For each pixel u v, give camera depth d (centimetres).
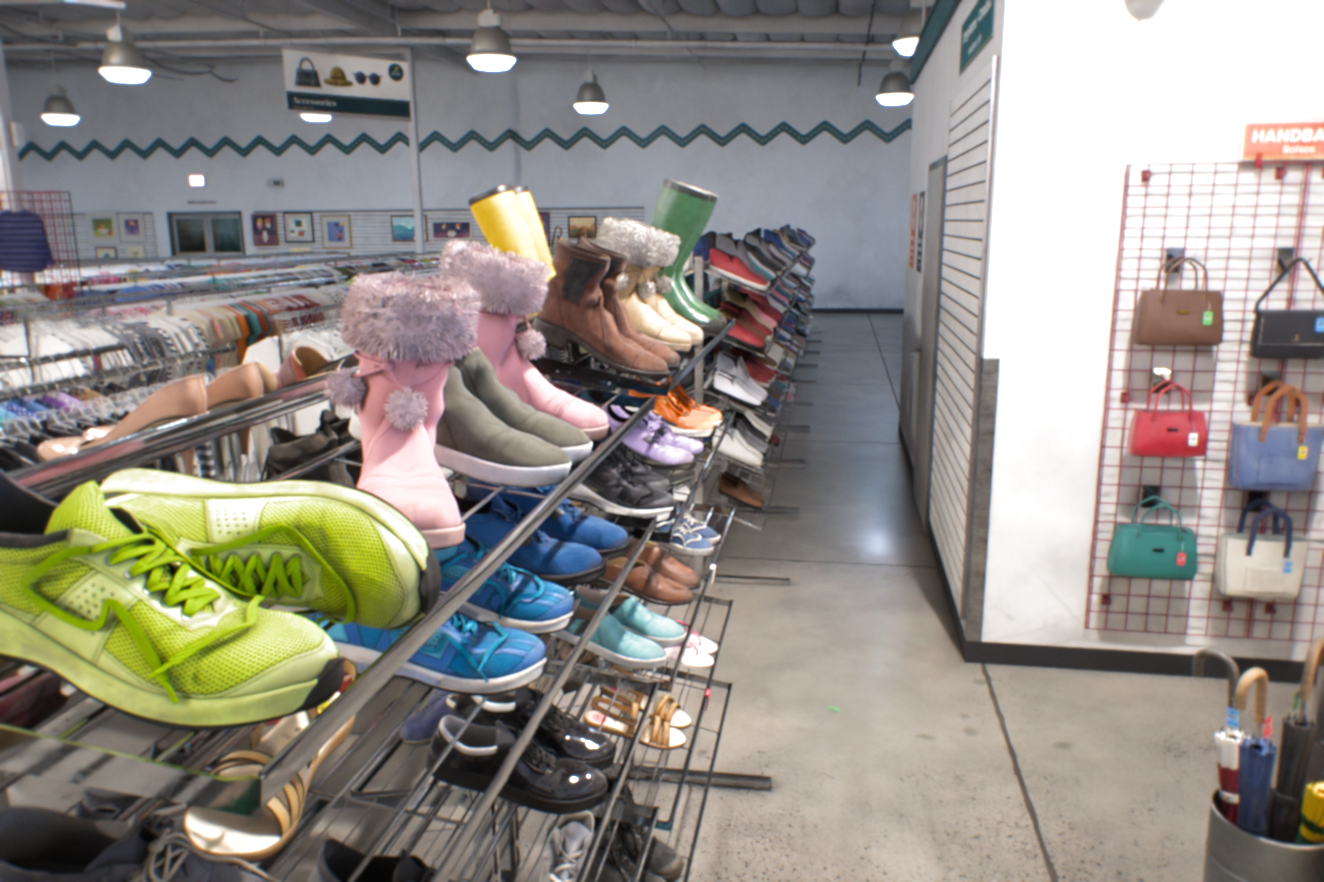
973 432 404.0
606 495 189.9
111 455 88.5
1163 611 397.6
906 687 394.4
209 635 59.1
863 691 391.4
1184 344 355.4
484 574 86.9
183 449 110.3
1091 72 360.3
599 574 142.6
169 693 57.4
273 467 150.8
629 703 237.5
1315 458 357.2
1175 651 400.3
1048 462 392.8
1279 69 349.8
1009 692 389.5
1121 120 362.0
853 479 711.0
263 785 53.3
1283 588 367.4
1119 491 390.5
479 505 103.8
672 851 225.5
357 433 114.1
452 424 112.0
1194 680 398.2
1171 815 308.5
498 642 109.6
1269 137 351.3
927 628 451.1
